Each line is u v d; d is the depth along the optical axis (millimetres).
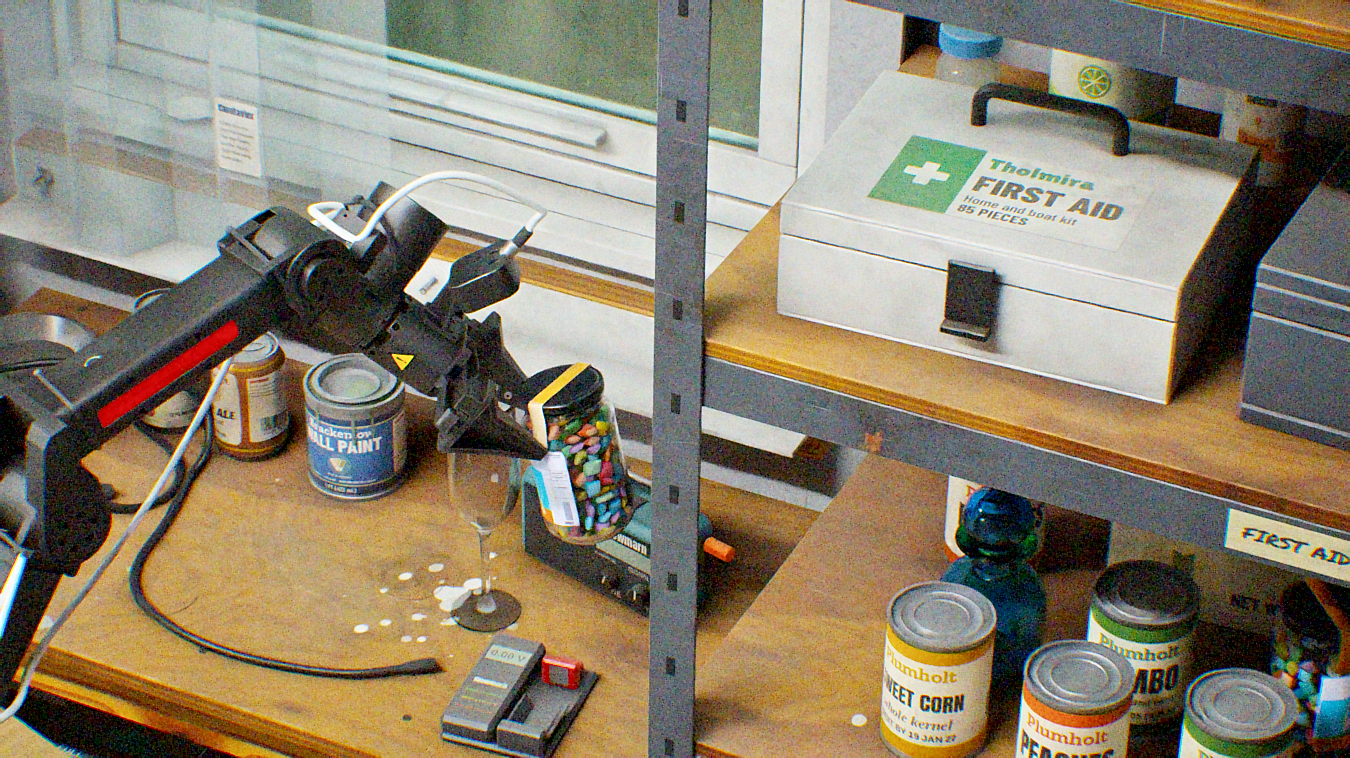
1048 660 2363
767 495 2981
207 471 2996
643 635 2810
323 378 2952
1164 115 2431
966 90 2361
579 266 2943
